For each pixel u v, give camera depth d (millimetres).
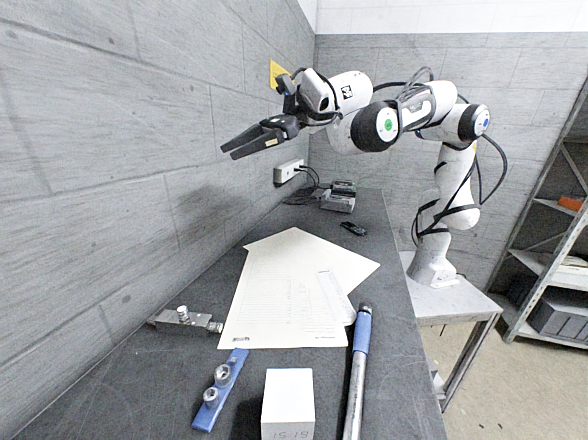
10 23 262
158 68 449
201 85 568
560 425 1142
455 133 673
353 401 349
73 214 348
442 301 887
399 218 1841
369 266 741
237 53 694
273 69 949
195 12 516
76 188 347
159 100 461
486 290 1871
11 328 300
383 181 1755
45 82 297
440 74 1422
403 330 511
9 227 285
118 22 369
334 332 494
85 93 340
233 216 817
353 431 315
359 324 481
